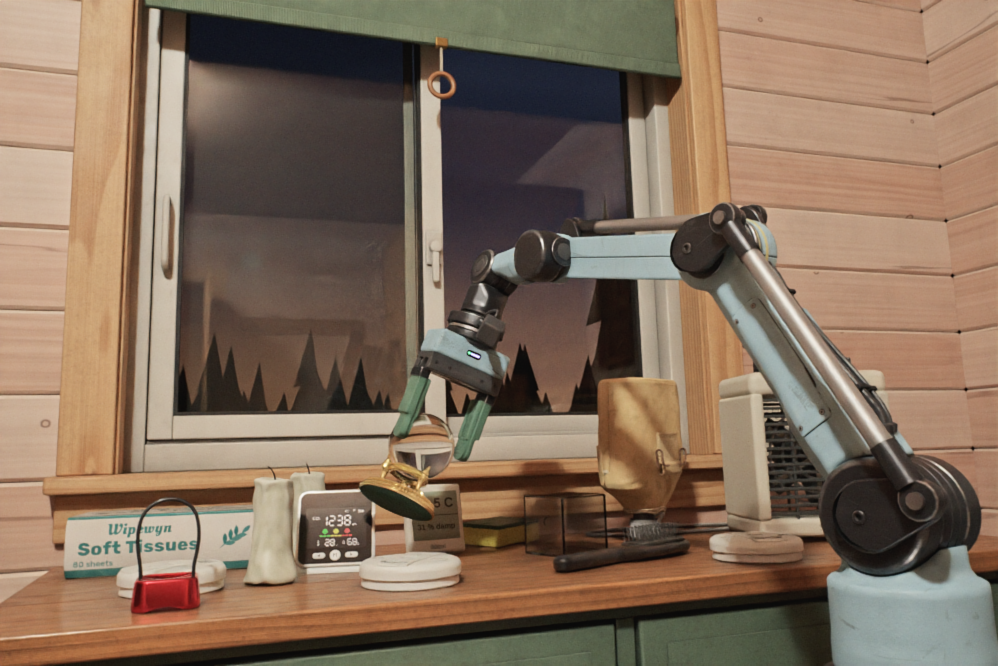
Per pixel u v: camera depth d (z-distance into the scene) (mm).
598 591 820
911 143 1723
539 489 1324
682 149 1559
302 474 1093
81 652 669
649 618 856
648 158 1627
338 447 1310
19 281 1142
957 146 1697
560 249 880
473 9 1436
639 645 846
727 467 1213
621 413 1108
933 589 512
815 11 1694
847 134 1670
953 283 1699
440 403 1383
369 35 1360
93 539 974
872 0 1752
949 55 1721
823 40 1689
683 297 1543
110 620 709
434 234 1420
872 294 1625
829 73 1680
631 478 1093
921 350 1643
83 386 1133
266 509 886
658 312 1576
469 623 777
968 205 1668
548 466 1302
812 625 911
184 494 1154
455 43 1407
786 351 615
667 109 1616
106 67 1209
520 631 813
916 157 1721
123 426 1199
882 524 524
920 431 1610
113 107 1204
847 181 1650
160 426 1238
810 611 913
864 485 536
